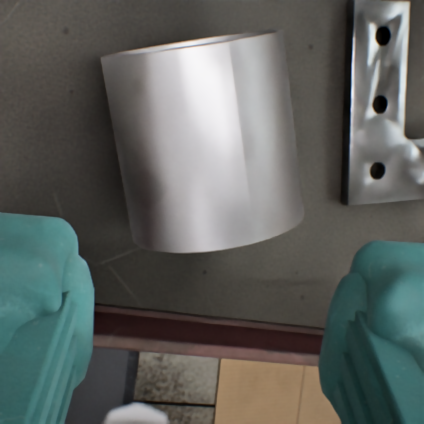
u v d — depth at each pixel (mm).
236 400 1197
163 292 216
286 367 1221
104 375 839
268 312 231
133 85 168
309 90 222
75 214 202
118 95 172
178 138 167
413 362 88
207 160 167
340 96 226
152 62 163
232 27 209
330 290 238
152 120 167
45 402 80
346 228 236
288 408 1237
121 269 210
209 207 170
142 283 213
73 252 100
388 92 226
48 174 198
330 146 228
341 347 101
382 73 224
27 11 188
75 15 193
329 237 234
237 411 1202
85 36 195
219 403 1186
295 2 215
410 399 82
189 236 173
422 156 235
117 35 198
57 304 91
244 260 224
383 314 92
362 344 94
